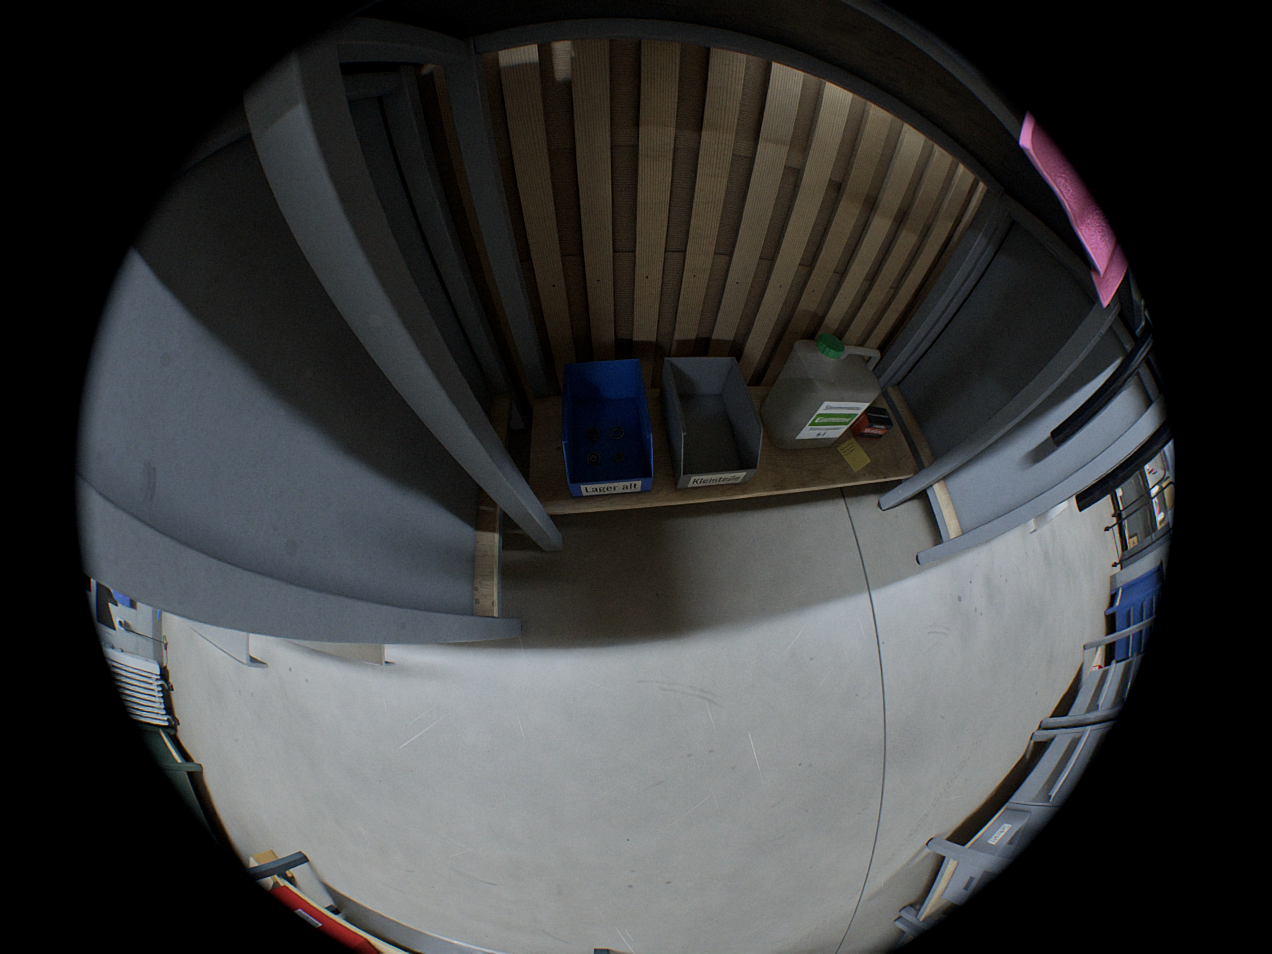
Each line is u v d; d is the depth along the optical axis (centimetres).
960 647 56.4
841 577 69.7
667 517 77.3
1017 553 67.0
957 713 46.4
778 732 53.9
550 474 63.3
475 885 30.1
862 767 45.9
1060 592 53.4
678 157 34.2
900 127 17.8
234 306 9.3
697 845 40.7
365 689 55.0
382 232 11.9
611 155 33.7
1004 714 39.0
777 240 48.0
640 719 56.9
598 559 72.8
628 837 42.6
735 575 71.0
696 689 59.8
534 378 66.2
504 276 43.2
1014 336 31.8
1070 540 64.1
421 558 37.8
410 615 27.6
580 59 16.9
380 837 32.6
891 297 56.1
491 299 56.6
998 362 38.9
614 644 64.4
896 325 64.5
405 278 15.4
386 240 12.5
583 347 72.9
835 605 66.6
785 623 65.5
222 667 43.8
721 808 45.7
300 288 15.8
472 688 58.6
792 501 79.1
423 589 37.0
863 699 55.0
